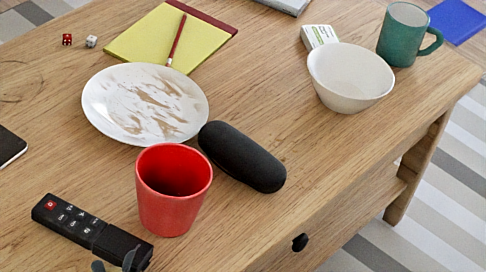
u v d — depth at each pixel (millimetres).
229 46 1676
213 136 1436
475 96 2428
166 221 1283
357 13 1832
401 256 1956
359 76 1640
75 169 1384
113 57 1596
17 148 1383
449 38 2606
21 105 1466
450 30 2638
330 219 1816
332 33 1727
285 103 1585
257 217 1379
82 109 1485
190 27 1684
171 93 1543
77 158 1402
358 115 1596
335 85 1633
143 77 1555
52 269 1239
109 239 1267
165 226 1293
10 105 1462
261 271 1493
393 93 1660
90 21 1661
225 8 1763
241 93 1584
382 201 1878
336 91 1621
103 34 1639
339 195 1456
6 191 1326
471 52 2591
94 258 1267
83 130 1449
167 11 1709
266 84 1614
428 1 2752
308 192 1436
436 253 1980
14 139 1396
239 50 1672
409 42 1676
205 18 1713
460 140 2279
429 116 1631
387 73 1601
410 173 1912
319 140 1530
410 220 2041
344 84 1640
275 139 1512
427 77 1716
